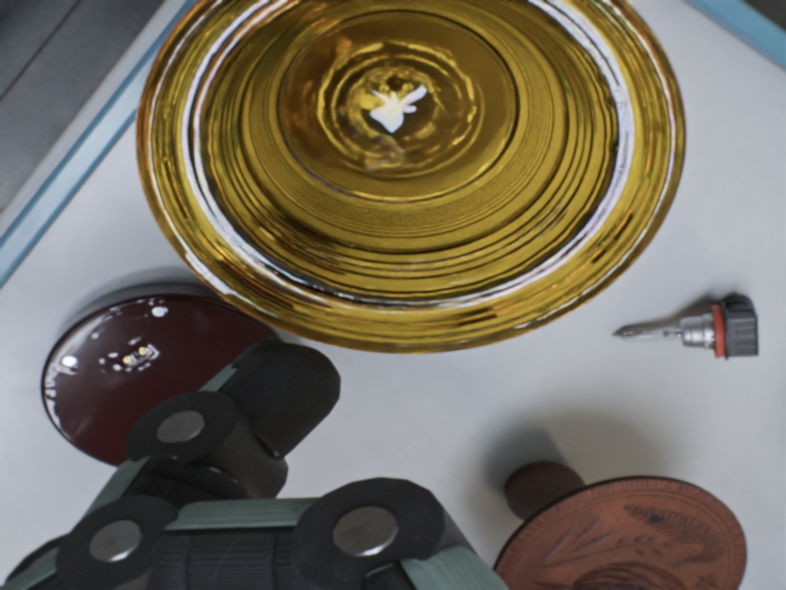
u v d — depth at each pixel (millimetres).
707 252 431
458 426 437
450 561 130
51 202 353
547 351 433
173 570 144
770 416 472
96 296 381
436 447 439
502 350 428
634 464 466
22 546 415
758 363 459
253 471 192
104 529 155
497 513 460
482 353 426
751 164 419
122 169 365
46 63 1230
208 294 375
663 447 465
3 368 384
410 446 436
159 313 366
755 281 441
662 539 373
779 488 490
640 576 385
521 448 449
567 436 452
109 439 380
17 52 1218
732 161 417
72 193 354
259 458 193
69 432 376
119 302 364
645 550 373
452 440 440
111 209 370
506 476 453
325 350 410
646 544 372
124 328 365
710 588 387
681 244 427
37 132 1258
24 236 355
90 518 158
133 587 145
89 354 366
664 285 432
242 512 149
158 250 380
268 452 197
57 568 151
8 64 1221
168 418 194
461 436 440
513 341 427
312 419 202
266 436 194
